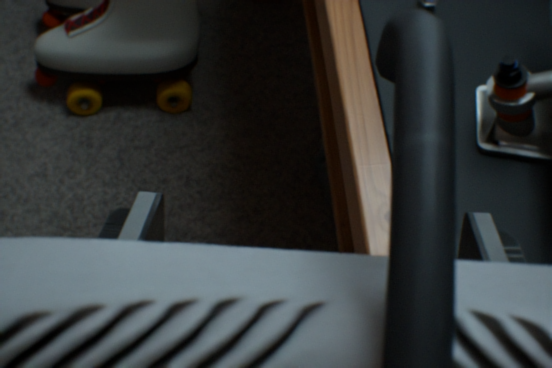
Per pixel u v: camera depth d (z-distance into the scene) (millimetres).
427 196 72
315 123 1551
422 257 69
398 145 76
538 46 648
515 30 656
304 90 1595
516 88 558
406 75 80
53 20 1576
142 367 70
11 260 81
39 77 1493
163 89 1503
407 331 66
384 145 585
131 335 72
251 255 83
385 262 83
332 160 1249
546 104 606
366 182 565
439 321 66
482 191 563
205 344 72
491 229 243
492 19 661
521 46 646
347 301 77
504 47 644
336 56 631
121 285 77
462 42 643
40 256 81
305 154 1508
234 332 73
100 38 1411
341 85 614
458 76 622
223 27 1676
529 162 580
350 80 617
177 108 1530
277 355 72
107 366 72
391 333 67
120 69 1444
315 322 75
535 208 558
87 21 1416
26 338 71
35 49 1439
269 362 72
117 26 1396
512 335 73
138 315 74
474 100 610
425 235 70
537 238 544
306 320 76
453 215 72
